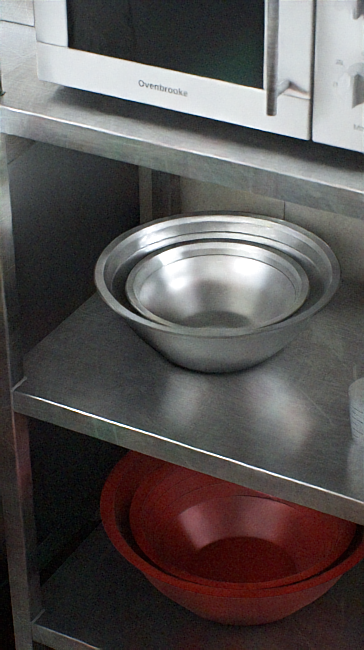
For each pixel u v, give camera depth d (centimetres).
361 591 237.5
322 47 170.5
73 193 226.0
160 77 182.5
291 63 173.3
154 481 240.1
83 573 241.5
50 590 238.5
